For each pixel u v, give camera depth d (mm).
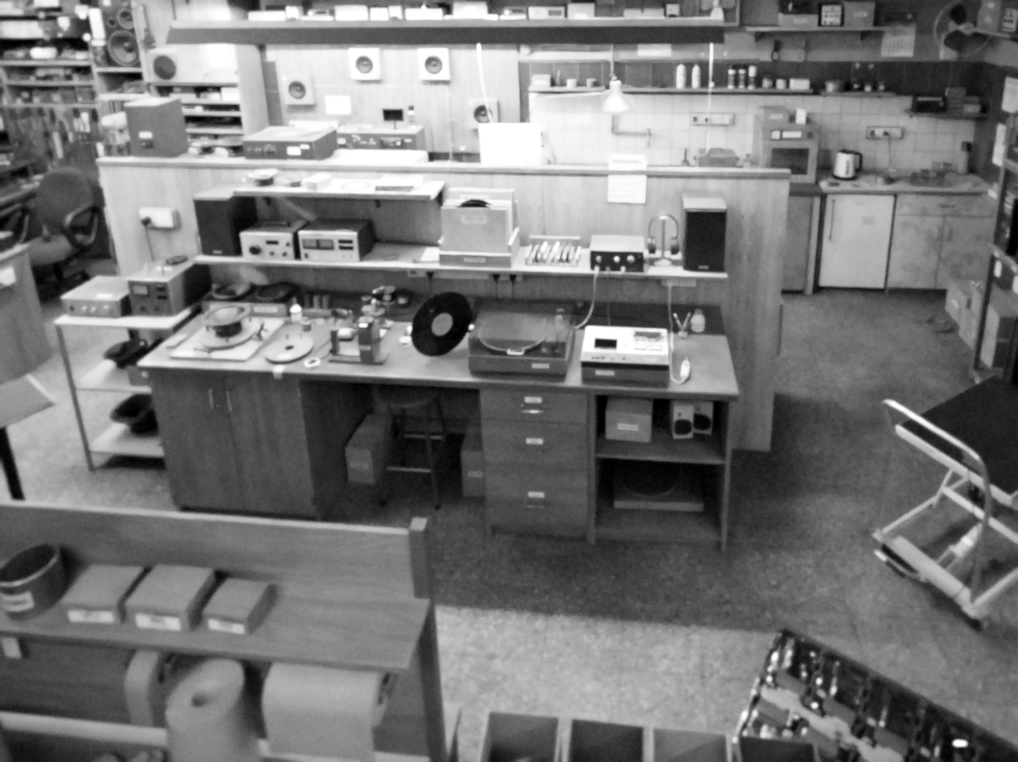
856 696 2241
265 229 3307
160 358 2982
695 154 5637
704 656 2514
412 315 3323
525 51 5518
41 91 5846
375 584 1317
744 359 3440
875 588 2778
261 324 3065
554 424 2848
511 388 2785
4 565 1292
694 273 3082
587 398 2820
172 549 1346
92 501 3287
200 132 5649
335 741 1231
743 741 1456
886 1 5181
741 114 5512
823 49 5320
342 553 1305
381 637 1228
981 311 4037
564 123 5683
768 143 5113
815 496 3261
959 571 2850
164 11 5383
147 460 3558
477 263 3162
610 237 3233
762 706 2203
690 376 2802
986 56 5189
